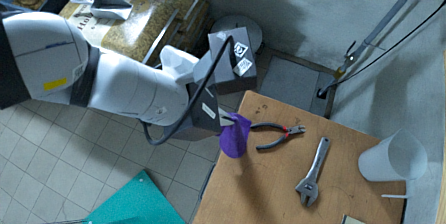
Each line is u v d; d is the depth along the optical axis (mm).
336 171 620
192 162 1465
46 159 1458
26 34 154
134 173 1437
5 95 151
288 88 1663
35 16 161
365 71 1237
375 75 1095
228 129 515
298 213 582
